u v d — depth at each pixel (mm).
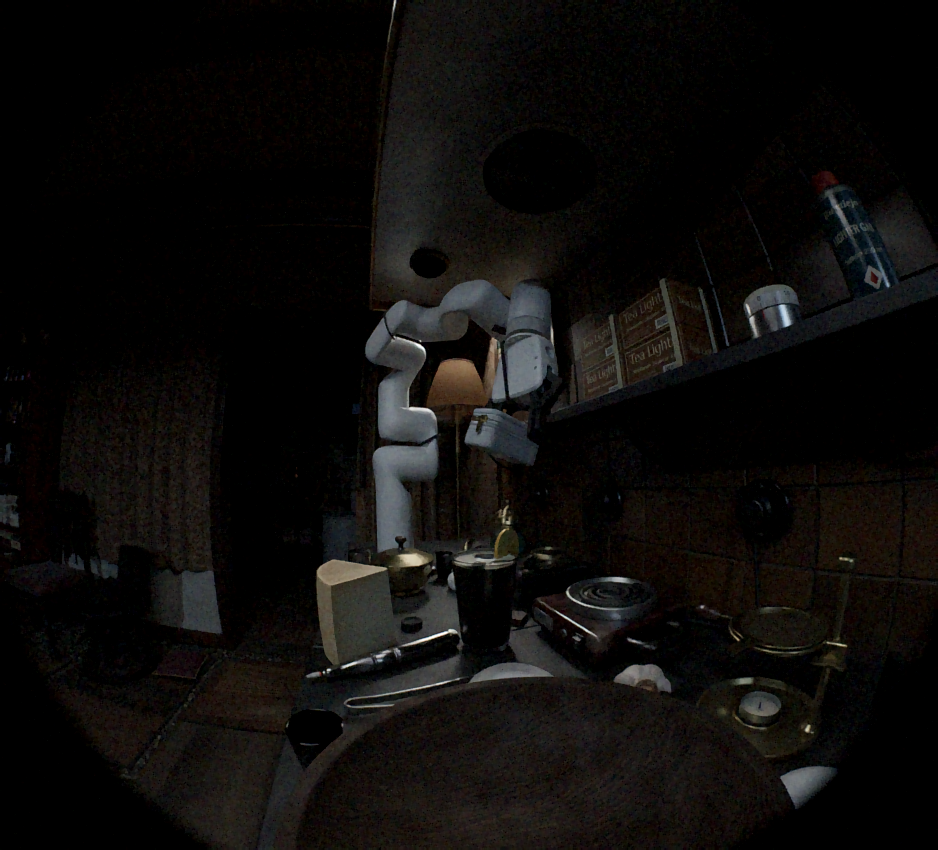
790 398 284
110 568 1196
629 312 440
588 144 398
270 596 2317
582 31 210
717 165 329
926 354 123
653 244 495
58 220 913
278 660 1407
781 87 185
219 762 579
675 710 144
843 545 203
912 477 139
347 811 93
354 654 321
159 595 1295
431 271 737
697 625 352
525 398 485
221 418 1597
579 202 538
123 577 1103
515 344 511
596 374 527
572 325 781
